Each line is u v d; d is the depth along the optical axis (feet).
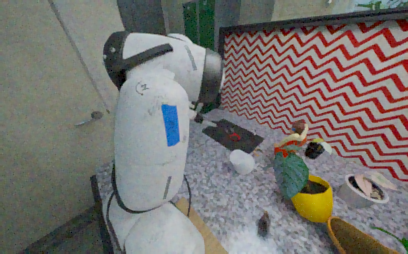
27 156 2.309
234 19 5.016
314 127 2.868
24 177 2.393
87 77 2.433
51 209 2.911
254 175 2.425
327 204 1.560
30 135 2.231
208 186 2.268
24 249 2.861
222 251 1.524
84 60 2.290
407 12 1.574
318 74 2.463
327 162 2.627
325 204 1.547
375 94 2.065
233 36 3.367
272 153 2.876
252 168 2.356
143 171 0.512
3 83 1.847
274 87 3.140
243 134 3.466
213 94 0.752
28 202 2.580
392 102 1.977
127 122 0.466
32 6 1.761
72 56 2.196
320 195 1.535
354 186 1.817
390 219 1.787
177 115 0.515
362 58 2.015
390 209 1.889
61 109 2.366
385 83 1.954
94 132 2.880
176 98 0.503
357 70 2.099
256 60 3.191
